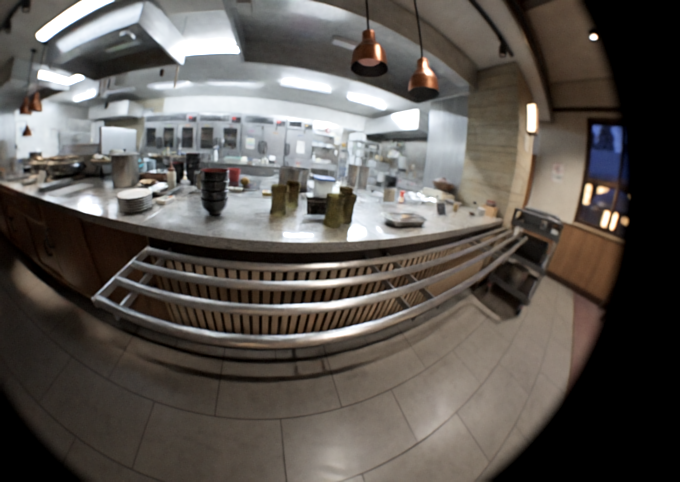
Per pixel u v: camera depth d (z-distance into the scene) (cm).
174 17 124.1
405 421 25.0
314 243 50.9
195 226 50.9
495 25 36.8
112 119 411.3
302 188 120.3
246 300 58.0
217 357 61.1
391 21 74.1
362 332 25.6
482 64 78.0
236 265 45.0
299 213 74.9
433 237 58.9
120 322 56.6
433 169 170.6
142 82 291.8
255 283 38.6
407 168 424.3
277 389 49.4
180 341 63.4
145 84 307.4
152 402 27.7
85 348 30.2
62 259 45.4
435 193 139.4
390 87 177.5
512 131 65.5
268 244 49.2
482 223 68.5
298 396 46.3
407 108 352.2
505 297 64.3
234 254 52.6
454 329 63.1
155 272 34.5
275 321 62.2
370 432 25.5
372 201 108.1
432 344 59.6
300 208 81.8
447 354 48.8
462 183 127.1
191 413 30.3
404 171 407.0
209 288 55.2
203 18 137.3
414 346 62.9
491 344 37.4
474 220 74.7
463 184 125.3
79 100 268.1
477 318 61.9
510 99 61.6
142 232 44.1
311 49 160.0
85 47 62.5
